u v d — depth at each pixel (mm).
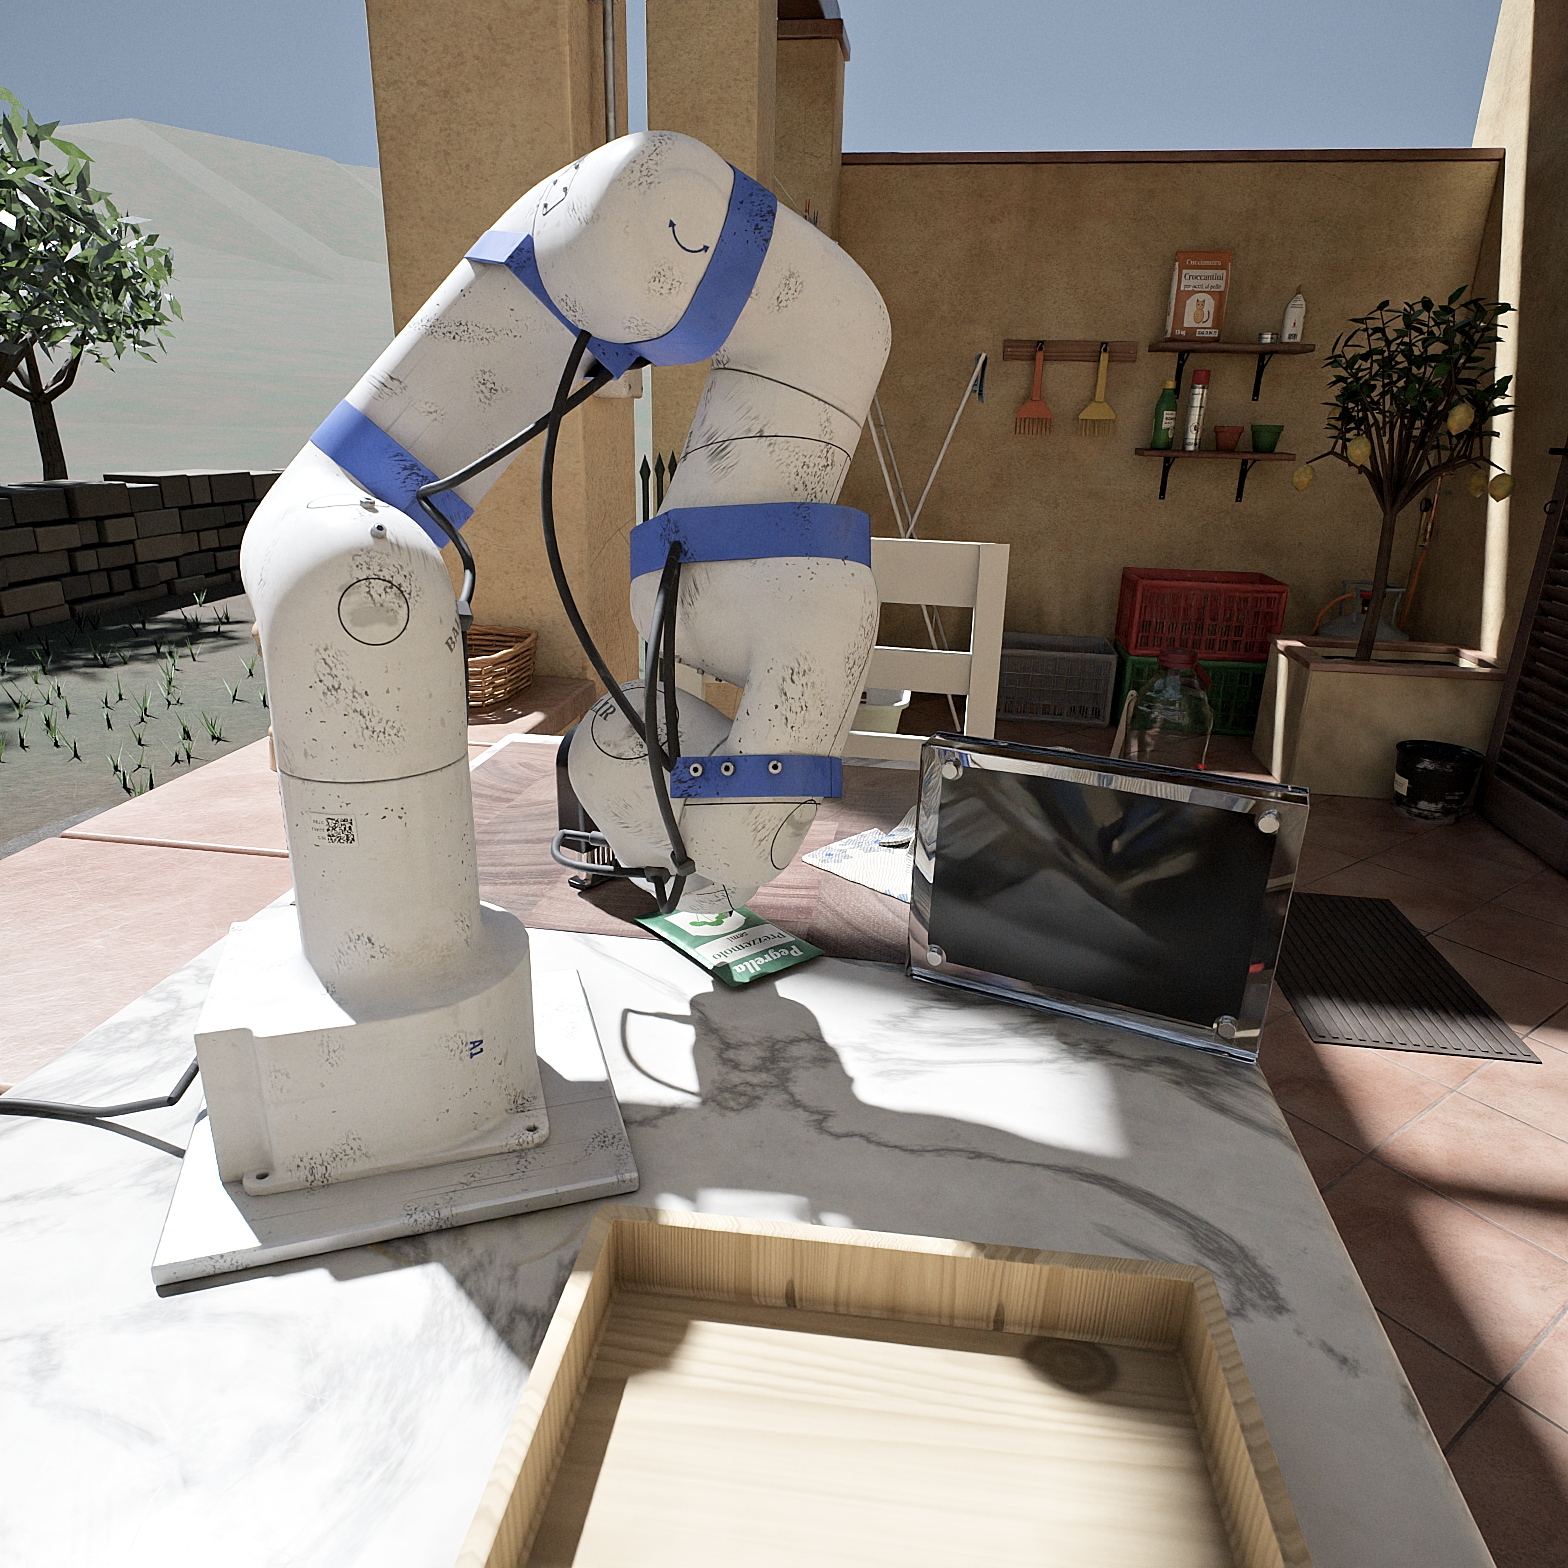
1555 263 3170
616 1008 619
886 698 3749
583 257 436
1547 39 3308
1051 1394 372
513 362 532
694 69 2284
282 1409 368
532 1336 399
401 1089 459
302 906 463
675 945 694
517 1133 487
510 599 1442
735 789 477
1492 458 3453
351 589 407
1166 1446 354
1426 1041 1987
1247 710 3895
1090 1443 355
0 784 3136
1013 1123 527
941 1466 345
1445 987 2187
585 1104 516
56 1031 618
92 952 707
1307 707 3248
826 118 3583
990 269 3877
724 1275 407
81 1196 463
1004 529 4164
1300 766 3308
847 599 477
